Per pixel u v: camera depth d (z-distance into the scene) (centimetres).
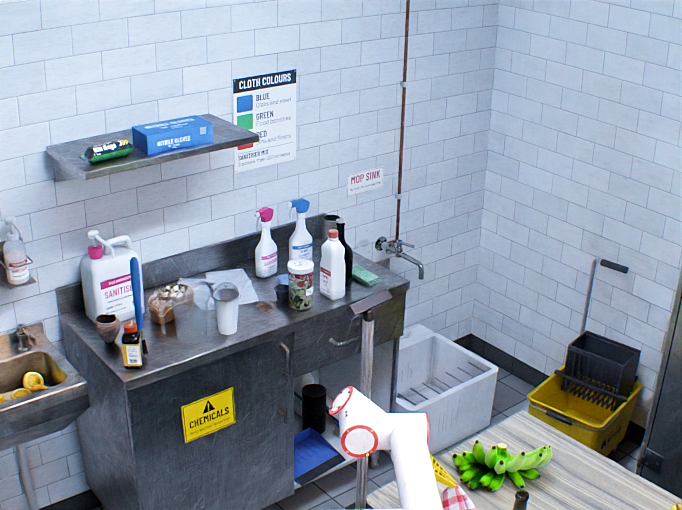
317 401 359.4
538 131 391.7
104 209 300.8
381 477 367.1
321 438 360.5
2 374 283.5
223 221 335.4
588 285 370.4
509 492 238.6
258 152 333.6
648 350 372.1
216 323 299.5
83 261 289.5
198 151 278.2
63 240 294.4
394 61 362.5
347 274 324.5
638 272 367.0
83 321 297.4
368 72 355.7
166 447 285.9
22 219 281.9
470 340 461.7
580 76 365.5
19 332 285.9
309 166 353.1
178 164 314.0
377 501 234.7
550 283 408.5
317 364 318.0
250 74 320.2
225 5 303.3
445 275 430.6
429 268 421.2
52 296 298.7
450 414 378.5
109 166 260.3
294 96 335.2
